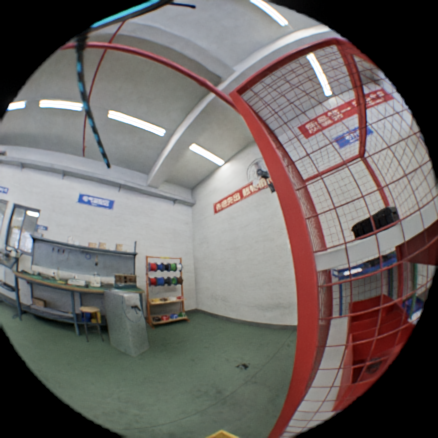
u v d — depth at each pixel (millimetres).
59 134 1328
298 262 153
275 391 384
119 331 1076
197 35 550
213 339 1551
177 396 439
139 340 1129
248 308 2025
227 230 2780
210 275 2930
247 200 2501
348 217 1127
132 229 2743
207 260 3100
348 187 1135
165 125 2091
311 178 826
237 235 2553
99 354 732
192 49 692
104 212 2405
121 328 1084
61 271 1459
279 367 681
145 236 2899
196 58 831
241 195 2629
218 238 2946
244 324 1981
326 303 314
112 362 690
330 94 1027
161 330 1844
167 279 2553
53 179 1627
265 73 242
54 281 1055
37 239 1175
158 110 1759
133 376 584
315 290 125
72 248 1753
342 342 255
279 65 197
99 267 2019
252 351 1099
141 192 3080
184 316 2380
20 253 742
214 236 3059
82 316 1226
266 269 1960
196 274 3334
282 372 594
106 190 2538
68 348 520
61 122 1121
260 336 1437
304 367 86
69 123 1262
